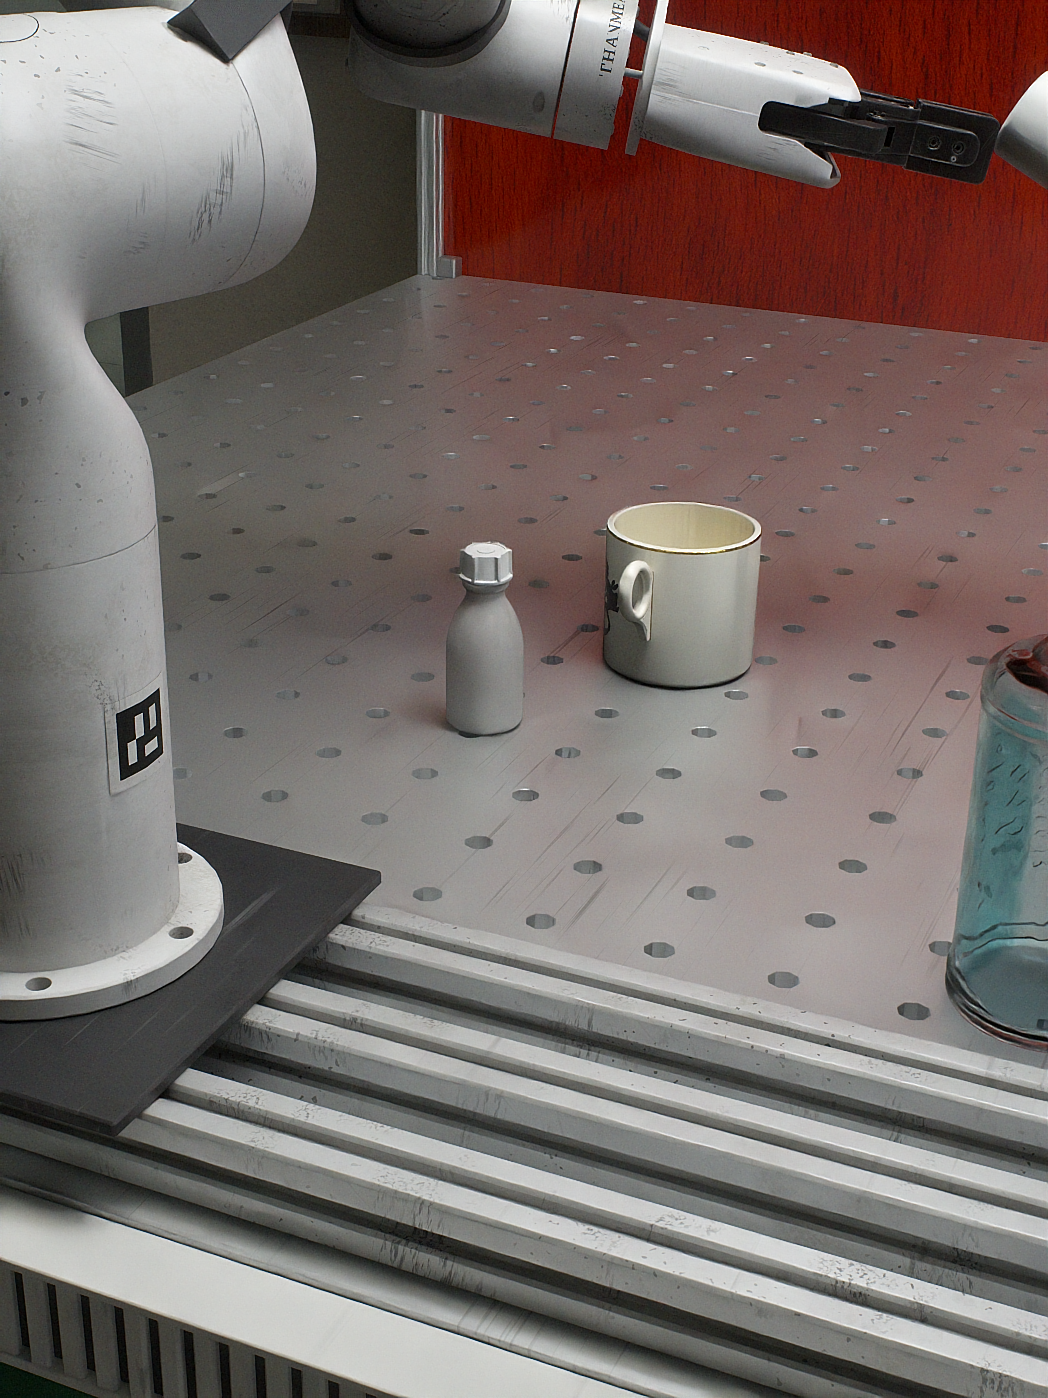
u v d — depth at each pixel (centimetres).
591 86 94.0
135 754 67.2
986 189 168.1
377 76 95.1
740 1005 69.9
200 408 147.7
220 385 153.5
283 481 132.3
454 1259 60.3
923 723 99.0
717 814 89.7
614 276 184.5
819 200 174.2
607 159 180.6
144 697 67.0
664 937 79.9
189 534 122.4
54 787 65.5
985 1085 66.6
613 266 184.2
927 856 86.5
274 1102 64.2
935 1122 66.4
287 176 65.5
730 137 93.4
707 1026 68.7
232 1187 63.1
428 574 116.9
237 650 105.9
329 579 115.8
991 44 163.6
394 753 94.8
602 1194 60.3
